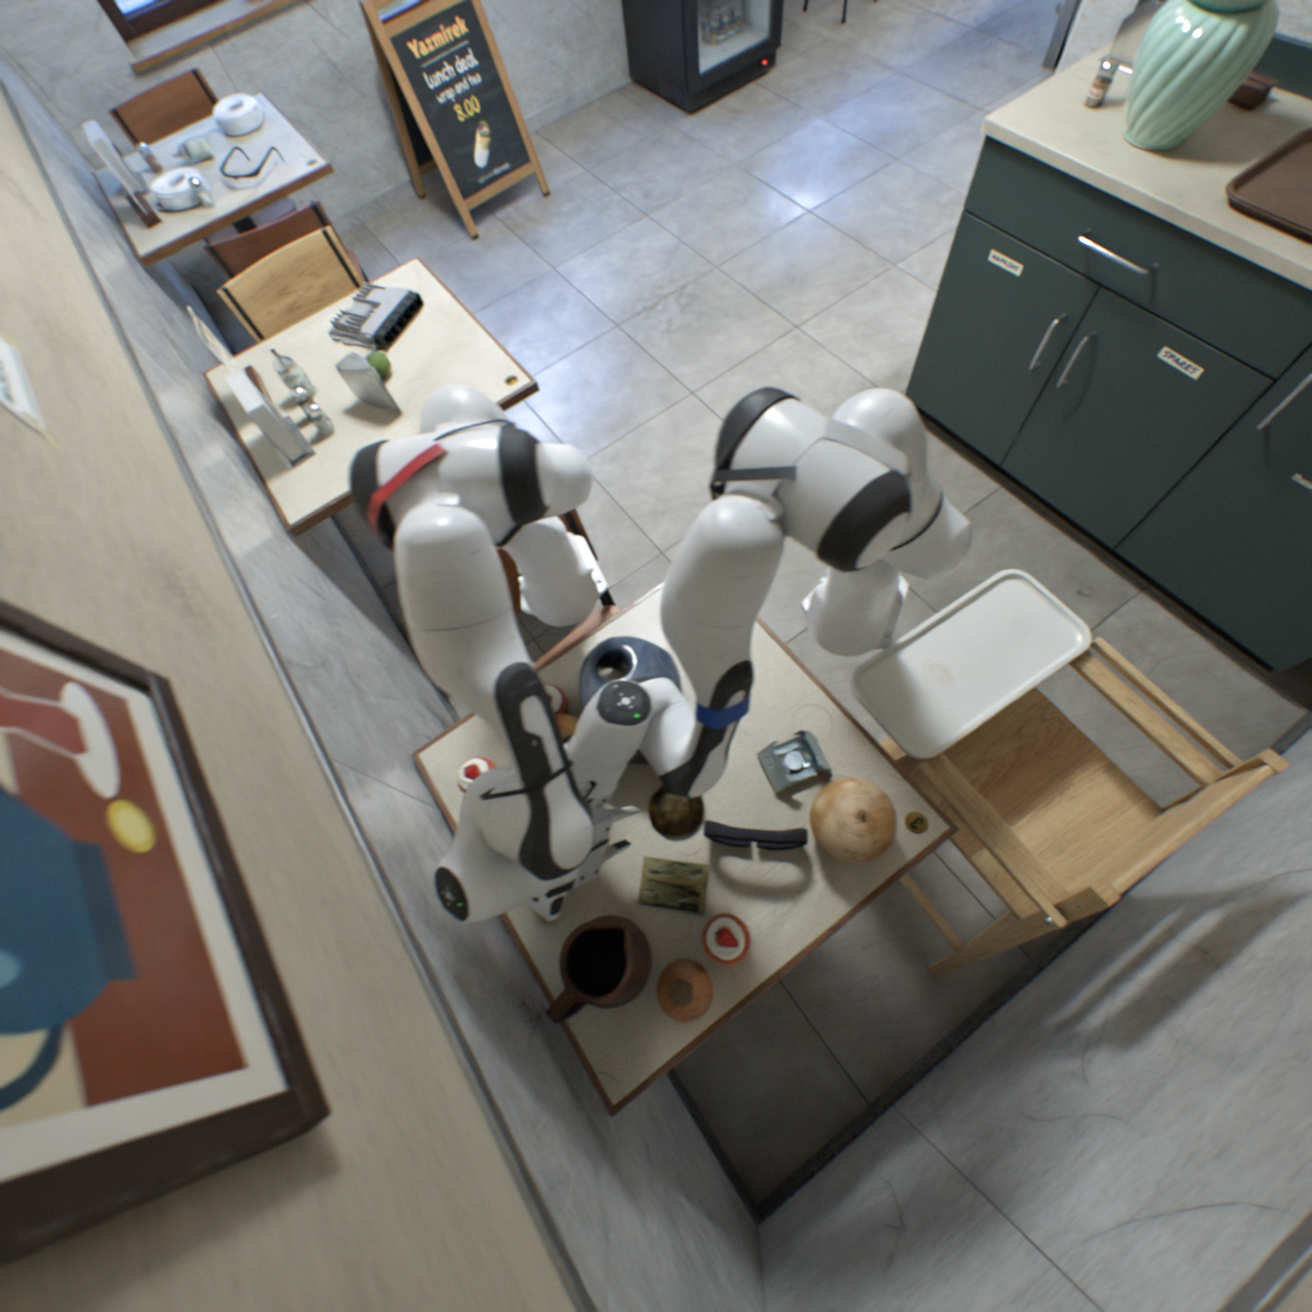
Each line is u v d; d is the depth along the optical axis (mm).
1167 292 1415
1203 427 1514
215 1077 359
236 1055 382
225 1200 337
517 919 1051
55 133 2224
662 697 827
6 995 287
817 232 2837
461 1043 665
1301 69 1375
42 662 446
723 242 2886
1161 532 1757
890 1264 918
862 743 1104
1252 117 1391
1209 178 1327
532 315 2834
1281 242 1229
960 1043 1449
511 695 626
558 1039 971
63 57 2368
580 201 3149
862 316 2587
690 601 635
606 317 2770
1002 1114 1060
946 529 813
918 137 3037
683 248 2903
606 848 961
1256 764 930
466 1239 490
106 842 396
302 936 547
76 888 355
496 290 2938
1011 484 2170
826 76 3350
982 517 2130
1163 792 1710
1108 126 1437
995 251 1683
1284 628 1631
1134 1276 624
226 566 967
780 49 3517
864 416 623
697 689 710
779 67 3442
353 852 741
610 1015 977
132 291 1673
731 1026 1604
